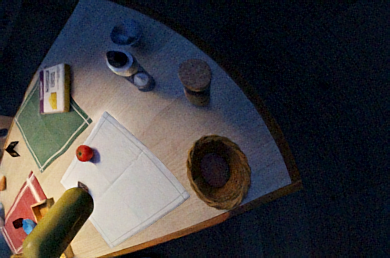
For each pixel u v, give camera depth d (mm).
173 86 164
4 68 1284
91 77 298
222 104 101
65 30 194
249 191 143
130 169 392
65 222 195
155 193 366
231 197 158
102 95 320
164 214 370
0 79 1471
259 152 86
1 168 1005
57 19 430
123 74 167
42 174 709
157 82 186
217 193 197
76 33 189
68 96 388
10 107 1666
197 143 156
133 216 455
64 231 194
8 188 1048
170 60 116
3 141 946
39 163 687
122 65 142
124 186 434
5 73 1337
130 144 353
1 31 684
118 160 407
